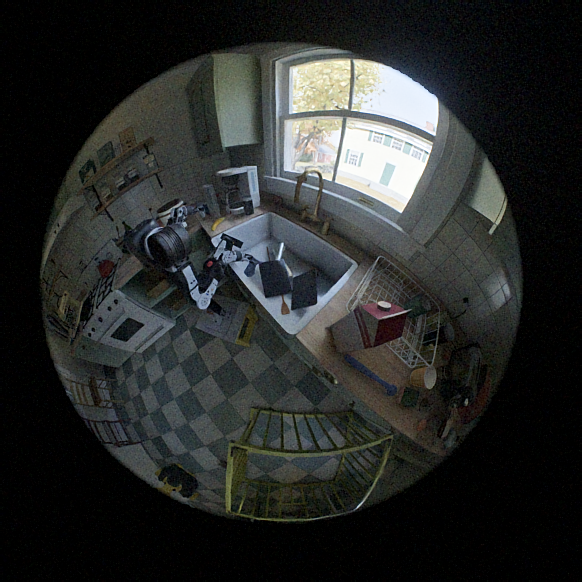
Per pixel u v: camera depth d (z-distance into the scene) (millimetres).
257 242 976
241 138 498
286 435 665
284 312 668
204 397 828
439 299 355
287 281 747
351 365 324
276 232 954
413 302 348
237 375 989
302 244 806
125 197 485
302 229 736
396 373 284
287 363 1068
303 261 888
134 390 640
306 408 820
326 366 329
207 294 404
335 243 650
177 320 1263
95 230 356
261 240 992
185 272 302
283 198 866
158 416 564
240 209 816
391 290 479
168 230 228
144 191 606
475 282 156
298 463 460
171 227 233
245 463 423
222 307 885
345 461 405
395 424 172
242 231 806
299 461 476
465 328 221
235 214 834
